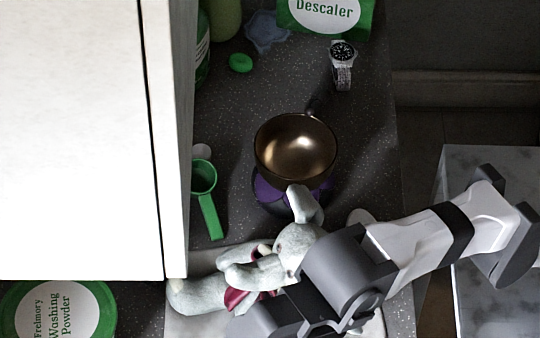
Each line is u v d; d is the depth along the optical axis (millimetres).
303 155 1635
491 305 1543
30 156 820
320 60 1819
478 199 1179
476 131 2907
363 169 1690
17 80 752
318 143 1626
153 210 878
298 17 1827
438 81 2877
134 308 1536
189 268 1575
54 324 1373
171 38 724
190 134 1007
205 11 1767
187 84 943
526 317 1533
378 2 1901
